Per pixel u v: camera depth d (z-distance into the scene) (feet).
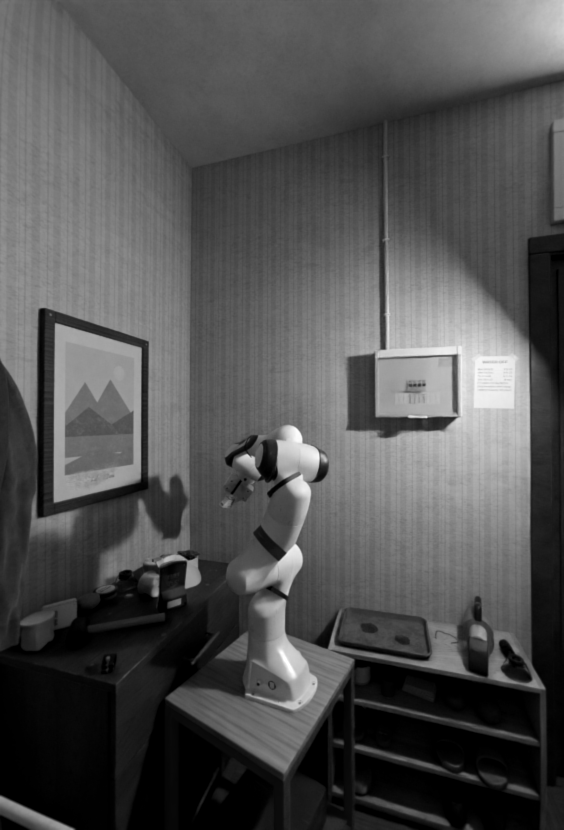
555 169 4.338
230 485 4.779
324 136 5.264
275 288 5.466
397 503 4.922
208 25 3.793
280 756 2.571
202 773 3.814
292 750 2.618
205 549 5.761
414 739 4.205
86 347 3.835
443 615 4.734
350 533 5.101
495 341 4.594
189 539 5.840
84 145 3.857
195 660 3.437
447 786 4.146
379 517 4.988
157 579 3.869
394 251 4.968
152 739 3.028
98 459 3.990
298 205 5.376
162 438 5.178
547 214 4.441
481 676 3.725
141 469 4.669
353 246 5.132
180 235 5.610
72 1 3.551
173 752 3.086
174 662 3.336
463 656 4.042
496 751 3.857
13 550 2.655
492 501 4.584
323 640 5.193
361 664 4.391
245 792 3.506
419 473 4.844
